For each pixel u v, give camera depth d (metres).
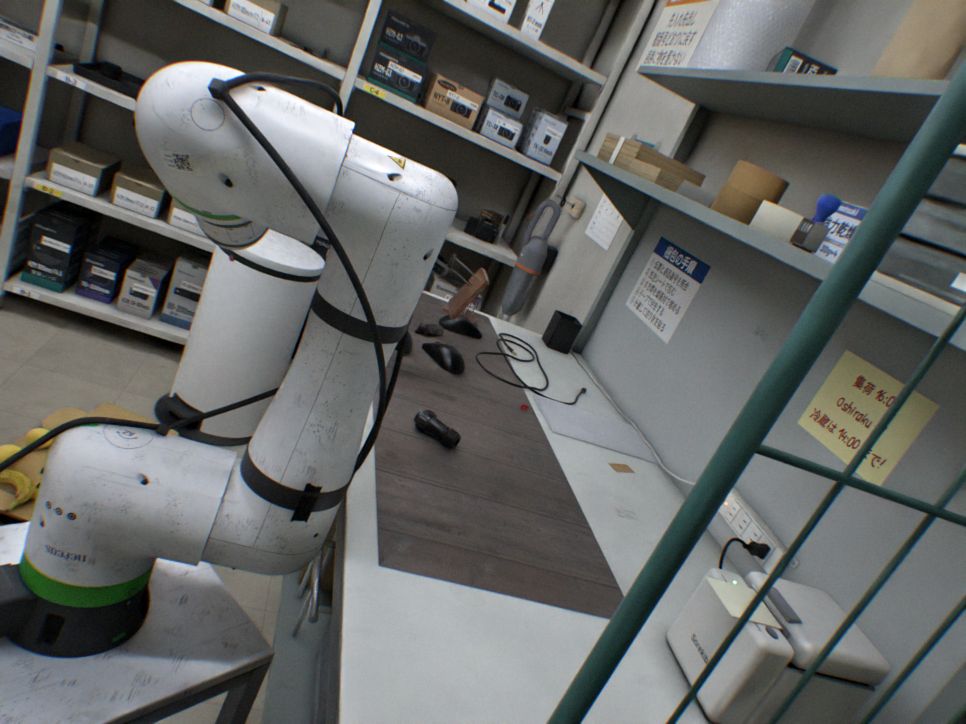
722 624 0.855
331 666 0.697
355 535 0.863
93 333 2.699
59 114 2.717
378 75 2.538
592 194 2.513
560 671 0.803
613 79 2.601
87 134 2.762
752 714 0.840
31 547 0.754
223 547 0.774
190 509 0.750
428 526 0.947
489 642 0.795
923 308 0.737
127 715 0.758
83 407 2.267
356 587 0.781
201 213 0.718
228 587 1.850
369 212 0.646
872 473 1.056
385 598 0.785
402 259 0.672
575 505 1.195
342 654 0.689
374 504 0.940
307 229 0.647
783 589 0.907
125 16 2.623
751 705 0.827
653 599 0.497
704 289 1.623
